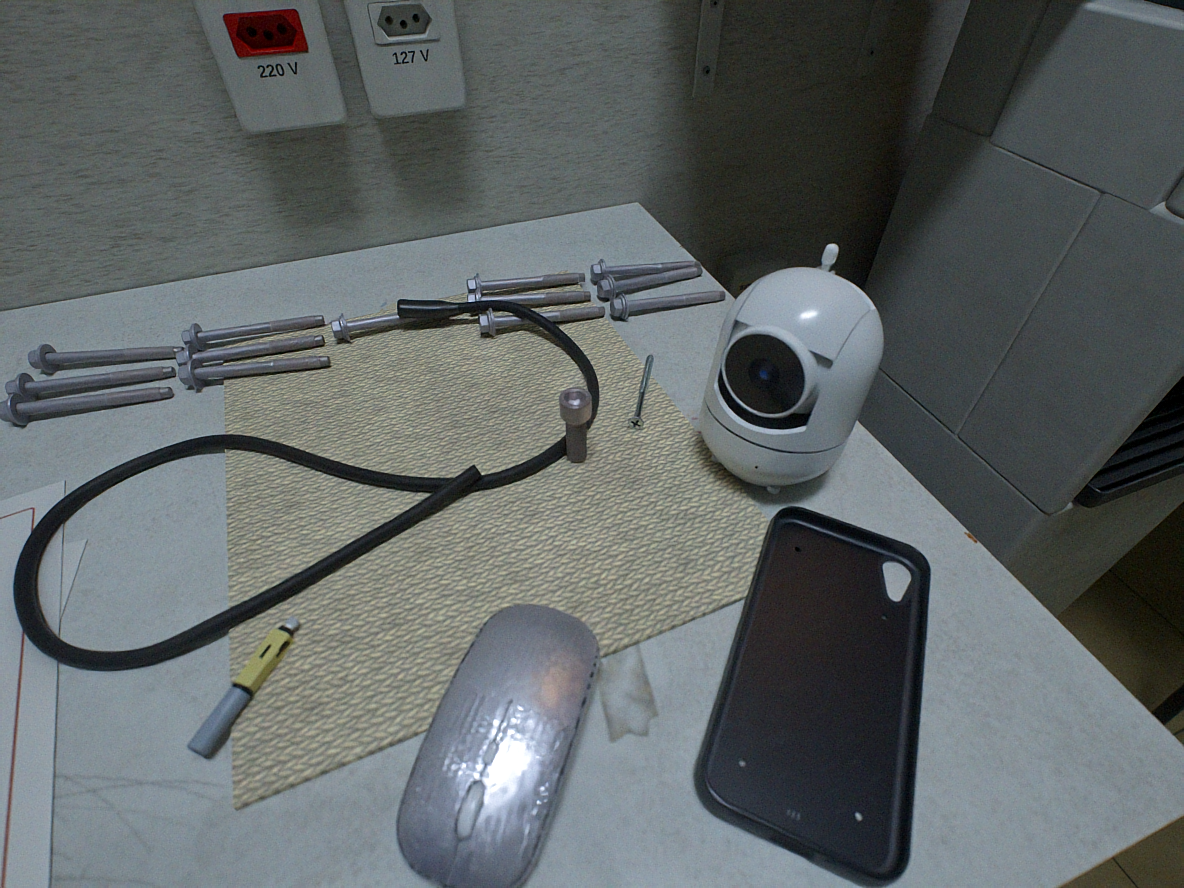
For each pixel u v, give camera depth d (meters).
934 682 0.269
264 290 0.499
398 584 0.300
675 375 0.420
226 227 0.498
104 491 0.349
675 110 0.564
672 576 0.303
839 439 0.307
